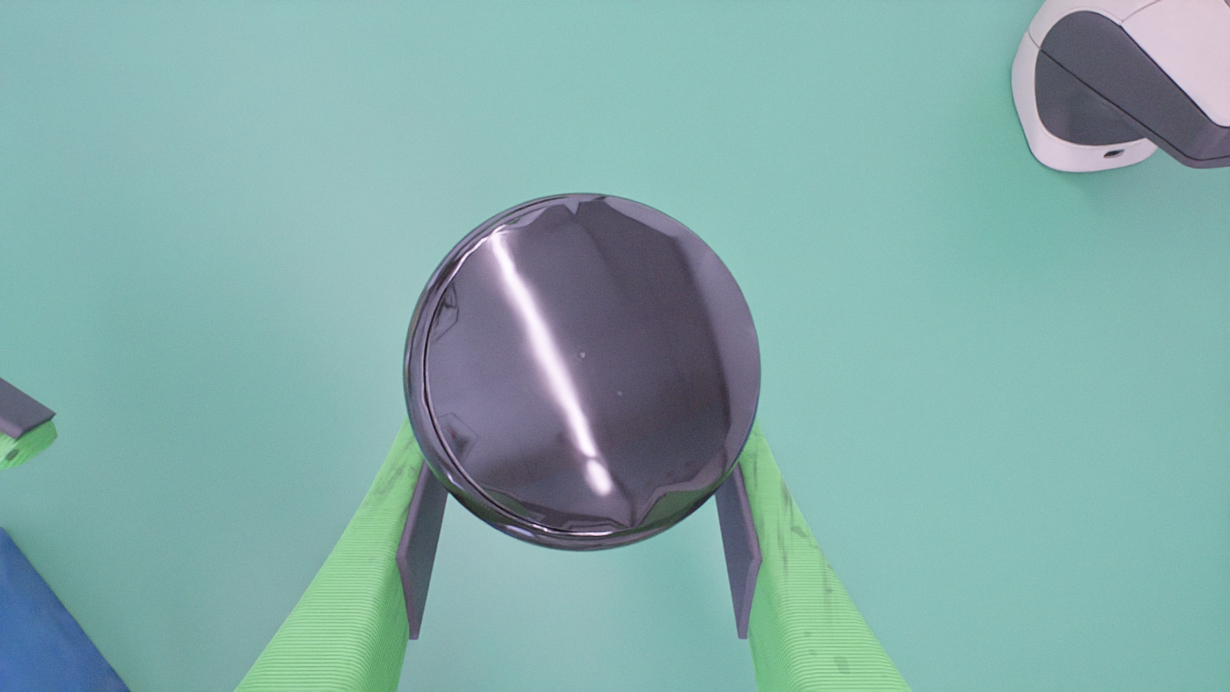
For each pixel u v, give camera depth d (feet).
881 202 1.061
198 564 0.866
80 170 0.977
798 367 0.987
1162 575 0.954
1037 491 0.970
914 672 0.899
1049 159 1.086
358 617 0.245
